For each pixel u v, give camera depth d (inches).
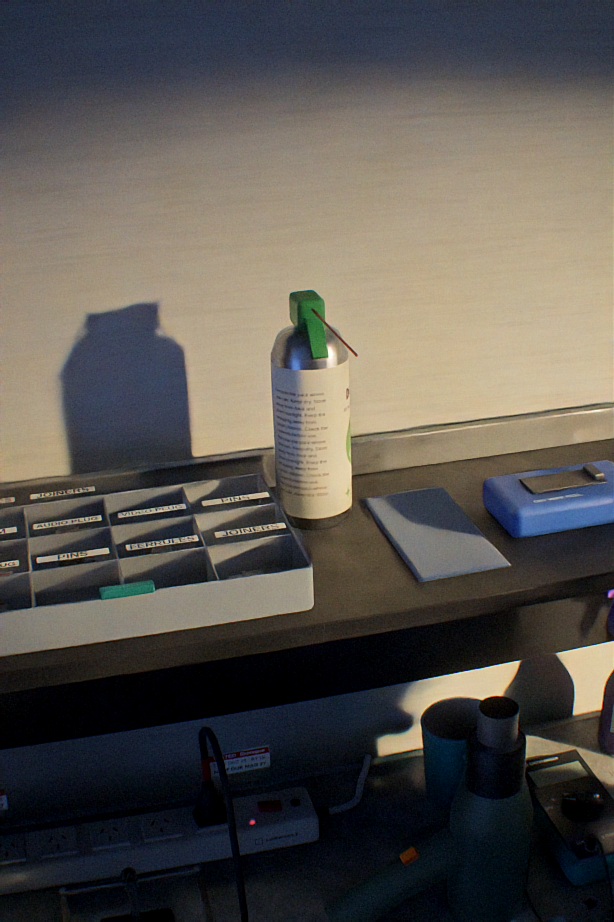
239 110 38.97
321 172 40.57
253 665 44.46
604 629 48.37
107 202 39.04
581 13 40.62
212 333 41.84
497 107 41.25
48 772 47.27
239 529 35.52
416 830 45.80
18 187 38.03
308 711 49.40
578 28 40.82
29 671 32.24
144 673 43.35
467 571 36.47
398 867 39.66
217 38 37.81
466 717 48.09
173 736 48.13
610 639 48.68
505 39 40.32
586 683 52.96
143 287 40.52
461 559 37.19
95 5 36.35
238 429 43.54
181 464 41.67
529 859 43.85
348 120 40.07
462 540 38.43
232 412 43.22
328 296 42.44
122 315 40.72
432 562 37.08
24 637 32.67
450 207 42.30
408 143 40.95
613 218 44.16
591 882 42.00
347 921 39.38
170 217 39.81
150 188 39.24
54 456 42.06
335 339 37.63
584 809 43.92
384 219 41.84
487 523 39.65
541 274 44.30
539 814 44.58
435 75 40.21
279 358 37.66
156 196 39.40
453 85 40.52
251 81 38.68
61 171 38.21
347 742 50.61
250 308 41.85
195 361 42.08
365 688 46.26
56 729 43.33
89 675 32.79
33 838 43.82
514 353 45.31
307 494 39.07
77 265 39.61
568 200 43.39
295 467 38.80
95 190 38.77
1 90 36.63
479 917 40.29
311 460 38.55
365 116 40.17
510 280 44.06
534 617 47.10
